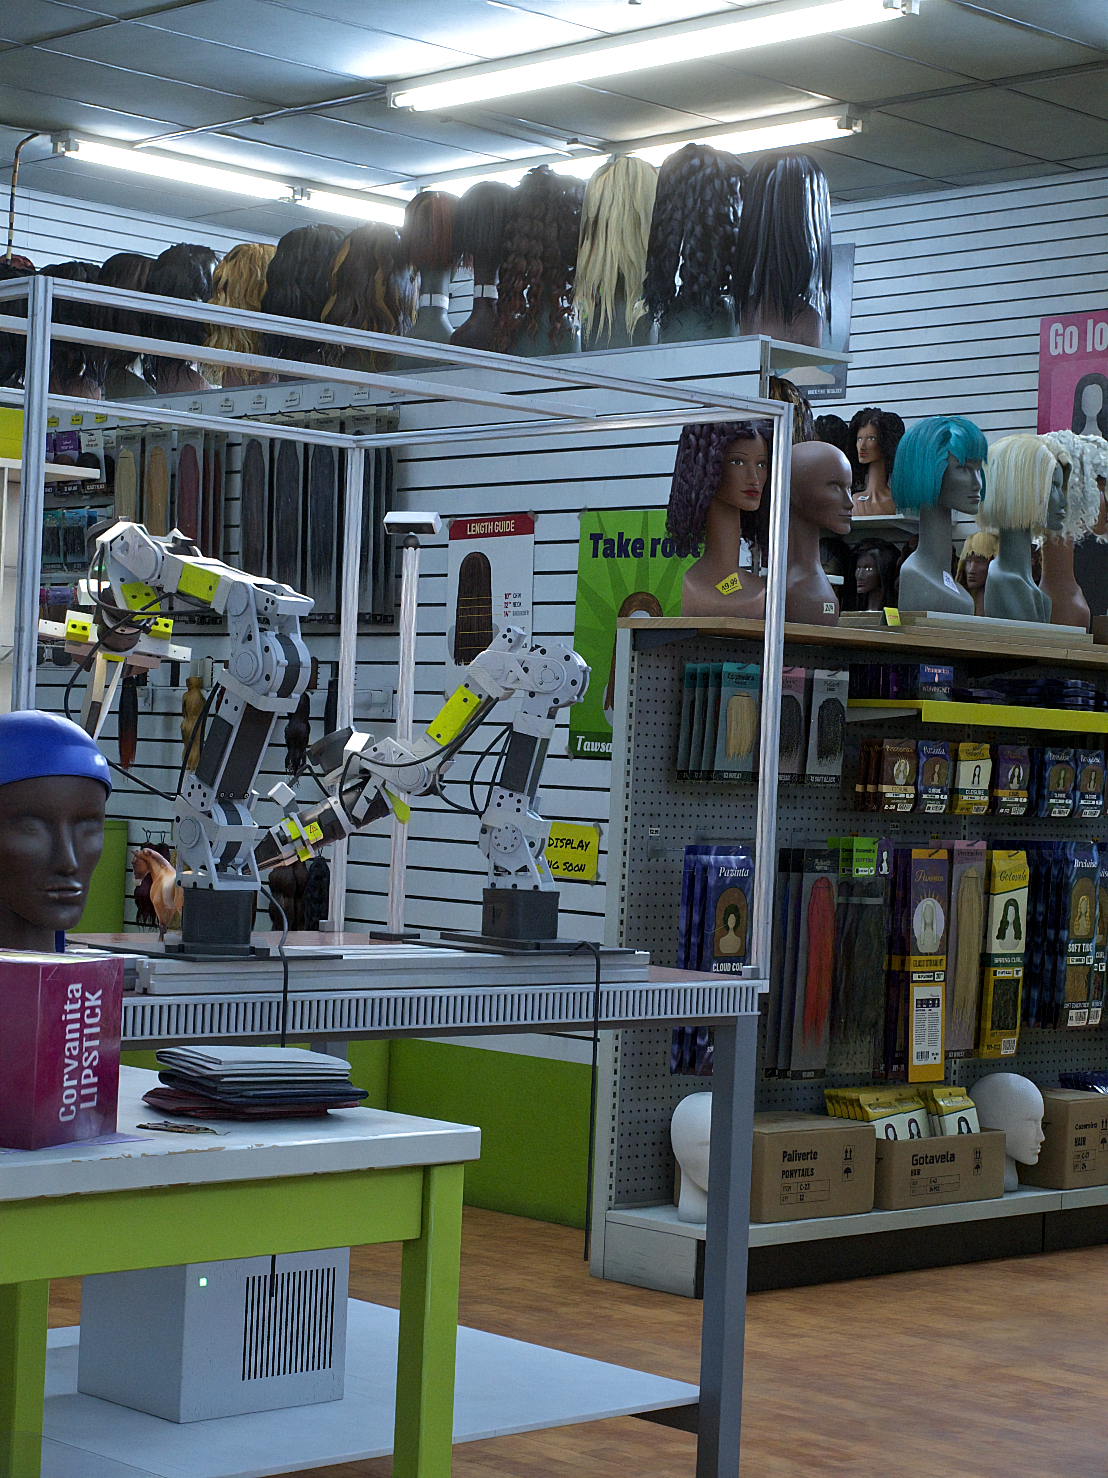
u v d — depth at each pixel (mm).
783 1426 5145
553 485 7393
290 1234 2555
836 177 12412
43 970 2404
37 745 2916
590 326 7445
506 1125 7433
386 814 4118
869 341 12860
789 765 6687
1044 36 9981
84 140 12166
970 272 12475
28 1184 2342
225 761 3673
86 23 10354
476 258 7847
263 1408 4035
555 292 7585
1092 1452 5052
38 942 2981
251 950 3644
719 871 6411
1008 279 12330
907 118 11290
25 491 3396
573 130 11753
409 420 7796
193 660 8237
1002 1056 7144
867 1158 6662
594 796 7250
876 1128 6792
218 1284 3977
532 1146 7363
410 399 7797
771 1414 5237
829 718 6740
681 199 7199
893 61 10418
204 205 13689
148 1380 3992
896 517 12264
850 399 12925
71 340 3932
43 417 3396
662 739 6630
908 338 12703
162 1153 2434
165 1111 2701
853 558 12545
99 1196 2415
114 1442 3823
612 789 6570
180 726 8219
